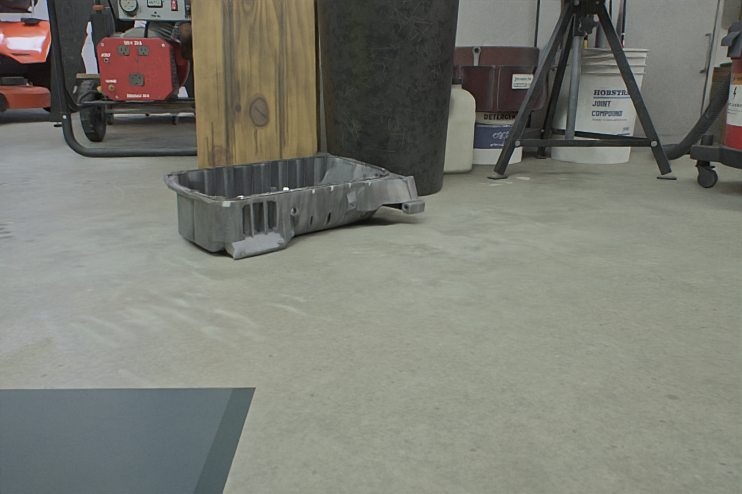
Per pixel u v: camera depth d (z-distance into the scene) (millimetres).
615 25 2258
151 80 2114
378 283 891
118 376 617
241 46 1517
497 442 511
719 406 568
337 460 486
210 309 791
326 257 1014
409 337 711
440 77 1437
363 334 719
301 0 1516
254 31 1515
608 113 2009
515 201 1459
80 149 2116
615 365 646
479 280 907
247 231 1019
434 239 1126
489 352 675
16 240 1103
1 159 2085
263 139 1550
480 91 1913
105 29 2397
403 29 1352
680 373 630
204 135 1535
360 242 1103
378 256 1021
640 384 607
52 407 543
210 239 1000
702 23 2263
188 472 456
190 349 678
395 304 812
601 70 1971
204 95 1523
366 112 1417
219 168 1180
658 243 1108
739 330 736
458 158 1825
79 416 529
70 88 3201
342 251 1048
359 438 516
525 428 531
